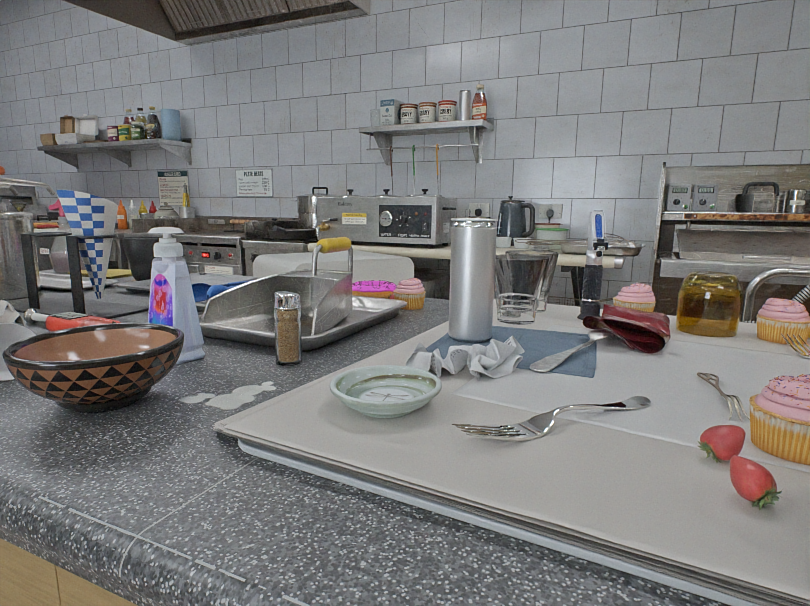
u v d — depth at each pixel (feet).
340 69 9.862
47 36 13.288
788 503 0.995
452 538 0.967
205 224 11.703
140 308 3.010
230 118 11.183
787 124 7.086
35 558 1.245
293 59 10.270
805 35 6.853
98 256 2.843
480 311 2.108
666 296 5.873
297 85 10.328
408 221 7.433
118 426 1.440
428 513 1.045
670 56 7.541
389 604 0.804
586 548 0.908
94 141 12.046
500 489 1.034
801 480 1.081
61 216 4.658
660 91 7.666
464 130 9.008
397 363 1.865
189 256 9.473
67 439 1.357
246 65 10.778
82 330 1.730
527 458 1.163
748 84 7.200
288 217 10.685
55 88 13.483
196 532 0.976
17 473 1.183
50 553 1.047
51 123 13.782
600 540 0.886
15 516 1.081
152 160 12.396
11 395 1.664
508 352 1.792
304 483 1.154
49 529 1.033
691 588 0.831
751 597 0.789
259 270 6.444
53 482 1.146
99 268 2.869
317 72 10.086
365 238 7.789
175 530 0.981
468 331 2.122
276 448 1.256
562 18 8.072
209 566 0.889
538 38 8.269
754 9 7.038
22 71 13.949
